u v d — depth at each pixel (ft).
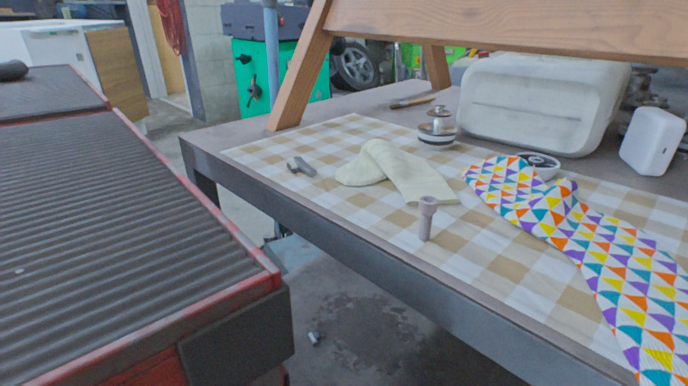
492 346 0.995
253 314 0.621
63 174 1.022
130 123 1.377
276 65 3.344
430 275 1.069
